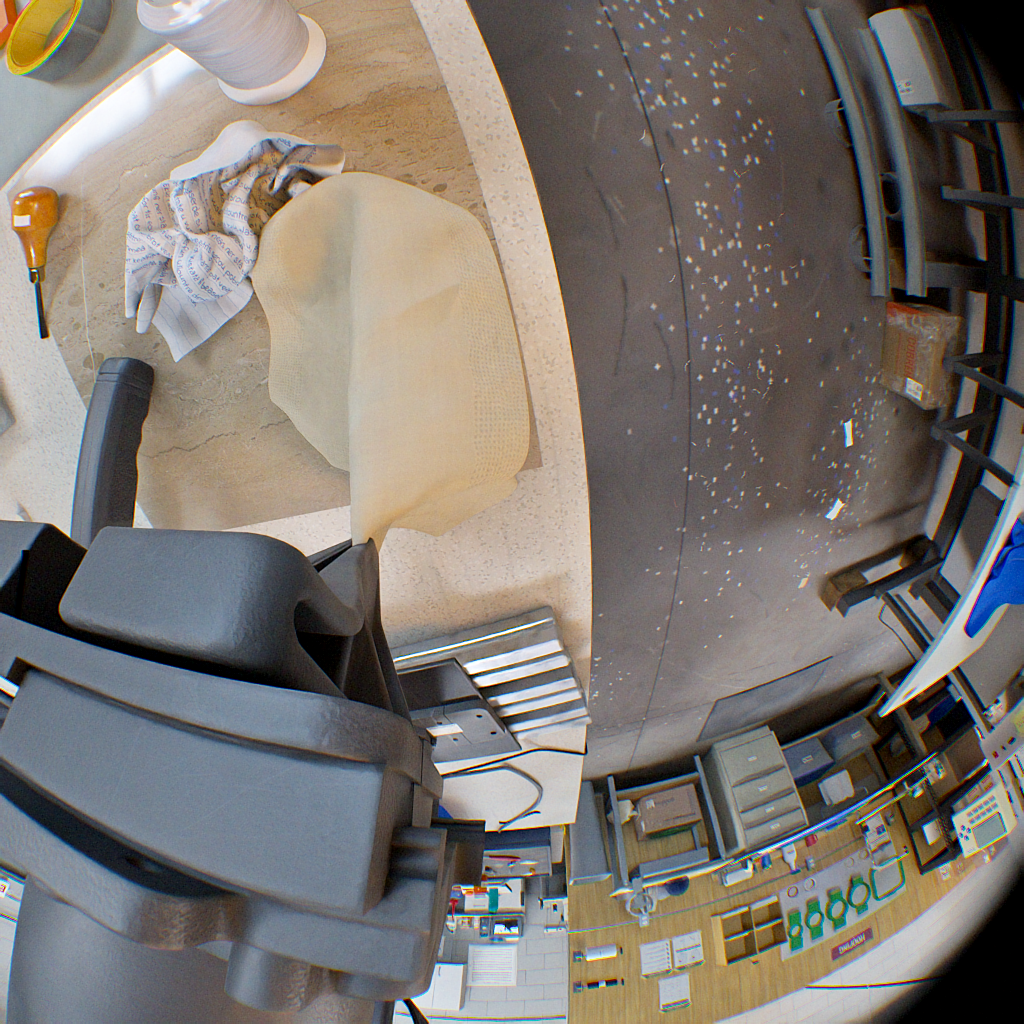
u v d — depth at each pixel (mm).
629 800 2182
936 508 982
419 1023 124
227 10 82
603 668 1665
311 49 141
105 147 177
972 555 652
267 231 174
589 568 309
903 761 1273
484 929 2743
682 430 1075
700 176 704
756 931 980
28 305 240
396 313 130
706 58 502
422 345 130
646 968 1213
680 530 1251
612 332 970
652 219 797
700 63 518
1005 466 705
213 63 117
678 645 1554
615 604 1453
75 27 134
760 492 1132
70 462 317
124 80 151
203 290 199
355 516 128
